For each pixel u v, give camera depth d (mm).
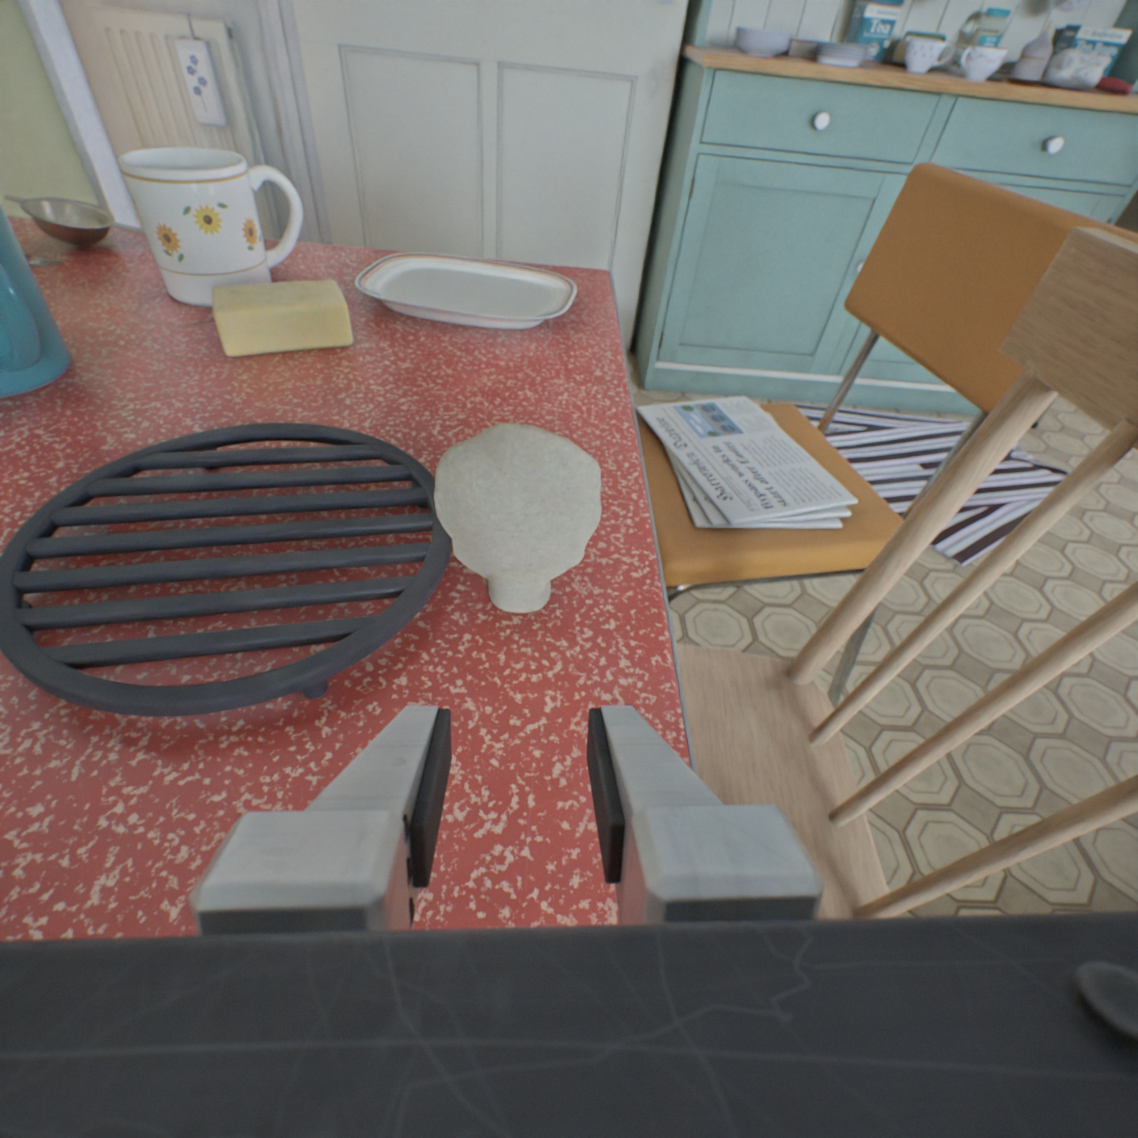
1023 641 1316
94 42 1743
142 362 395
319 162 1813
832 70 1415
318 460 310
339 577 270
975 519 1624
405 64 1664
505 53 1637
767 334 1893
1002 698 373
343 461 314
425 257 550
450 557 286
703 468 825
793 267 1755
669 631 267
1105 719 1180
